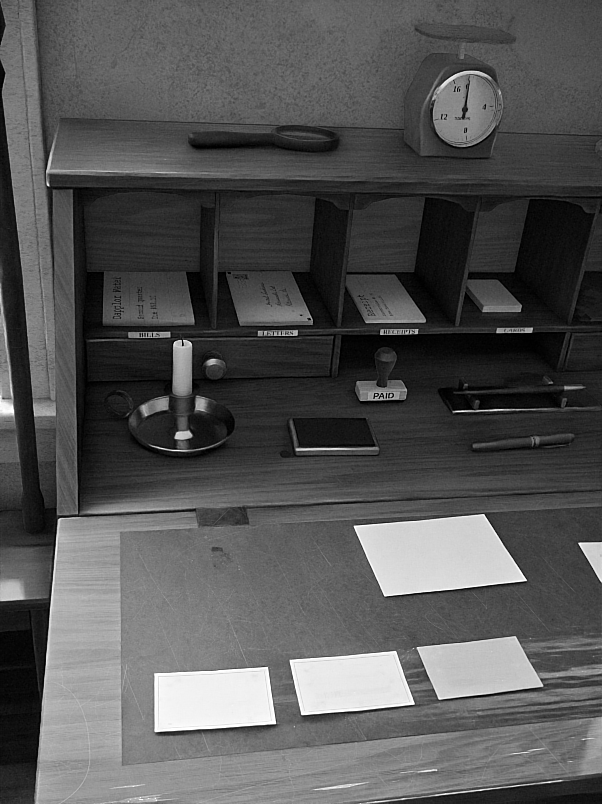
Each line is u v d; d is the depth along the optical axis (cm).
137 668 70.1
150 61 111.1
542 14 116.6
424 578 81.6
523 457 100.6
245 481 92.6
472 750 65.8
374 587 80.2
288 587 79.3
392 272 127.9
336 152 105.0
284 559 82.5
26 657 156.6
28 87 107.7
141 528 84.9
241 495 90.4
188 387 95.8
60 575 78.5
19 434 120.5
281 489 91.8
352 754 64.7
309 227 122.3
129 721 65.7
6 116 109.9
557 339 118.7
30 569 122.2
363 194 101.8
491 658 73.7
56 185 91.3
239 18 110.3
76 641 72.0
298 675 70.4
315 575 80.9
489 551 85.6
